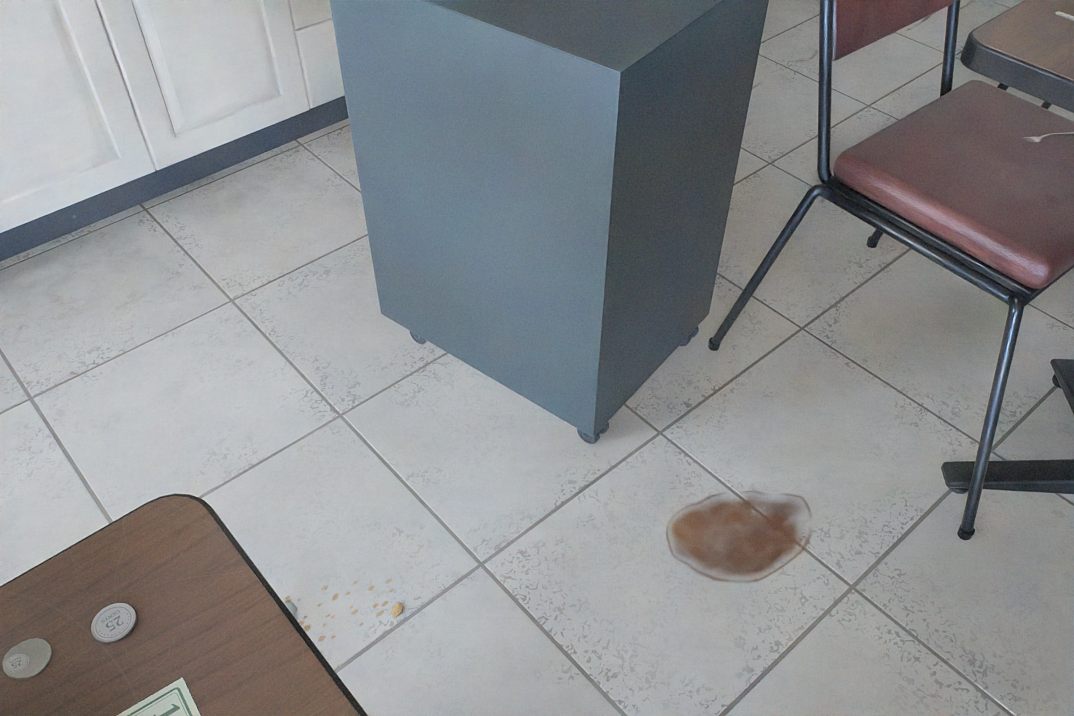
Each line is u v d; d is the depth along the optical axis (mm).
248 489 1492
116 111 1803
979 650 1299
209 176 2108
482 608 1343
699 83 1213
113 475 1511
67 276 1861
